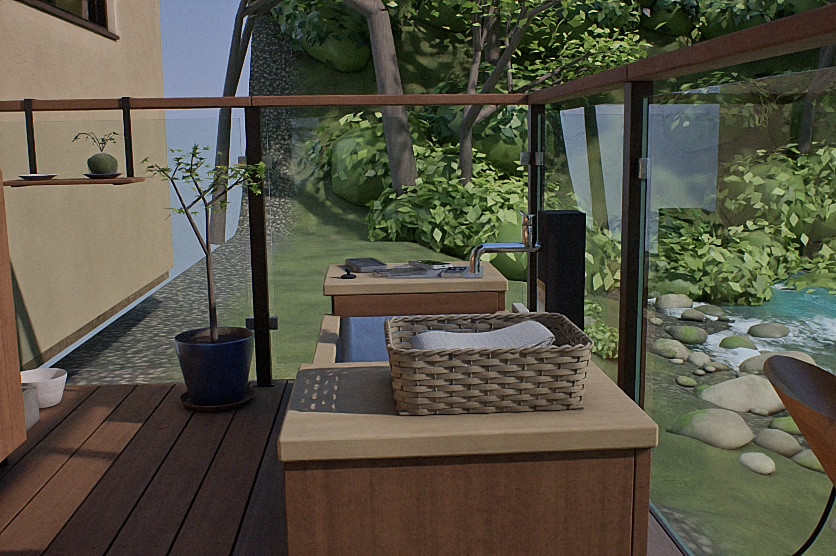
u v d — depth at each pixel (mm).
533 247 1895
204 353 2597
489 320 1397
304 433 1120
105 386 2945
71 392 2875
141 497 2028
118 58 4611
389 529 1143
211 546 1758
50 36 3597
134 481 2104
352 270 2554
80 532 1823
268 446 2344
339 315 2332
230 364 2635
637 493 1161
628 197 1808
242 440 2393
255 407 2694
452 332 1396
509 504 1150
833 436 381
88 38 4104
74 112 3889
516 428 1130
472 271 1898
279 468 2184
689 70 1510
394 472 1130
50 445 2362
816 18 1003
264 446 2345
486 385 1180
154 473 2159
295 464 1119
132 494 2025
